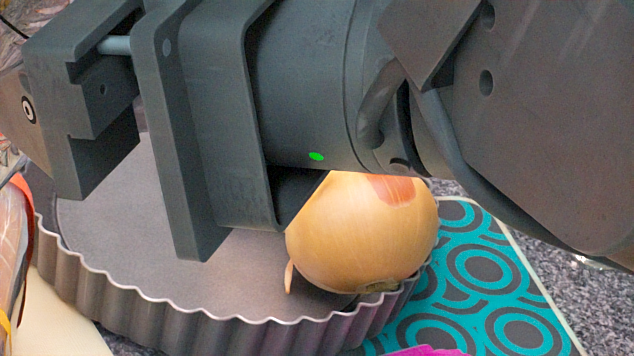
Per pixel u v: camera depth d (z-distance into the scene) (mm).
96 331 865
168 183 430
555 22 342
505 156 363
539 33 348
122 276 900
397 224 865
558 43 342
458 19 369
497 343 931
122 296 841
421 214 874
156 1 434
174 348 852
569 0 337
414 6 380
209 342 846
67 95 415
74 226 925
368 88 422
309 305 916
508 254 1001
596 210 332
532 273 992
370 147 418
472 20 369
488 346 927
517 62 356
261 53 434
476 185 377
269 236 958
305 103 431
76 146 426
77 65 415
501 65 362
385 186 870
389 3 387
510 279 982
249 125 424
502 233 1017
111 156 443
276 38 432
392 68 391
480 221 1022
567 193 341
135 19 439
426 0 377
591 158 333
